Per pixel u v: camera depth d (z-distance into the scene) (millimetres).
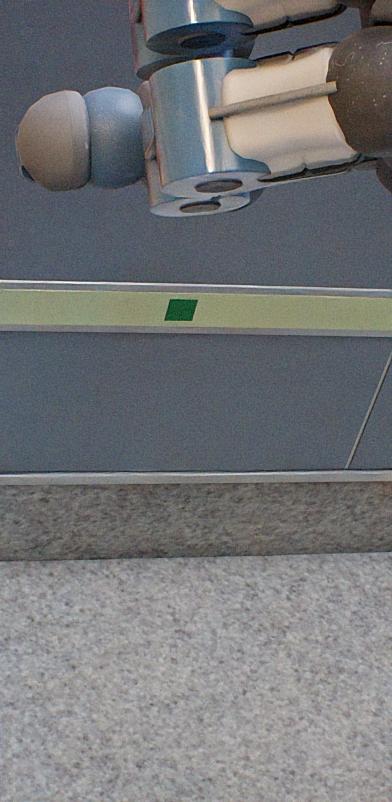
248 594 1541
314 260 1324
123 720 1417
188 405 1413
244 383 1408
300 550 1581
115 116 400
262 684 1474
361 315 1375
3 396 1362
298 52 341
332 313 1367
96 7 1117
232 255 1303
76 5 1113
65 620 1477
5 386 1354
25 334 1318
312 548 1583
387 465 1521
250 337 1371
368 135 325
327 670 1499
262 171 340
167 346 1359
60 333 1325
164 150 342
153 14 343
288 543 1570
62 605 1487
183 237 1280
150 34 345
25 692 1416
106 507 1482
